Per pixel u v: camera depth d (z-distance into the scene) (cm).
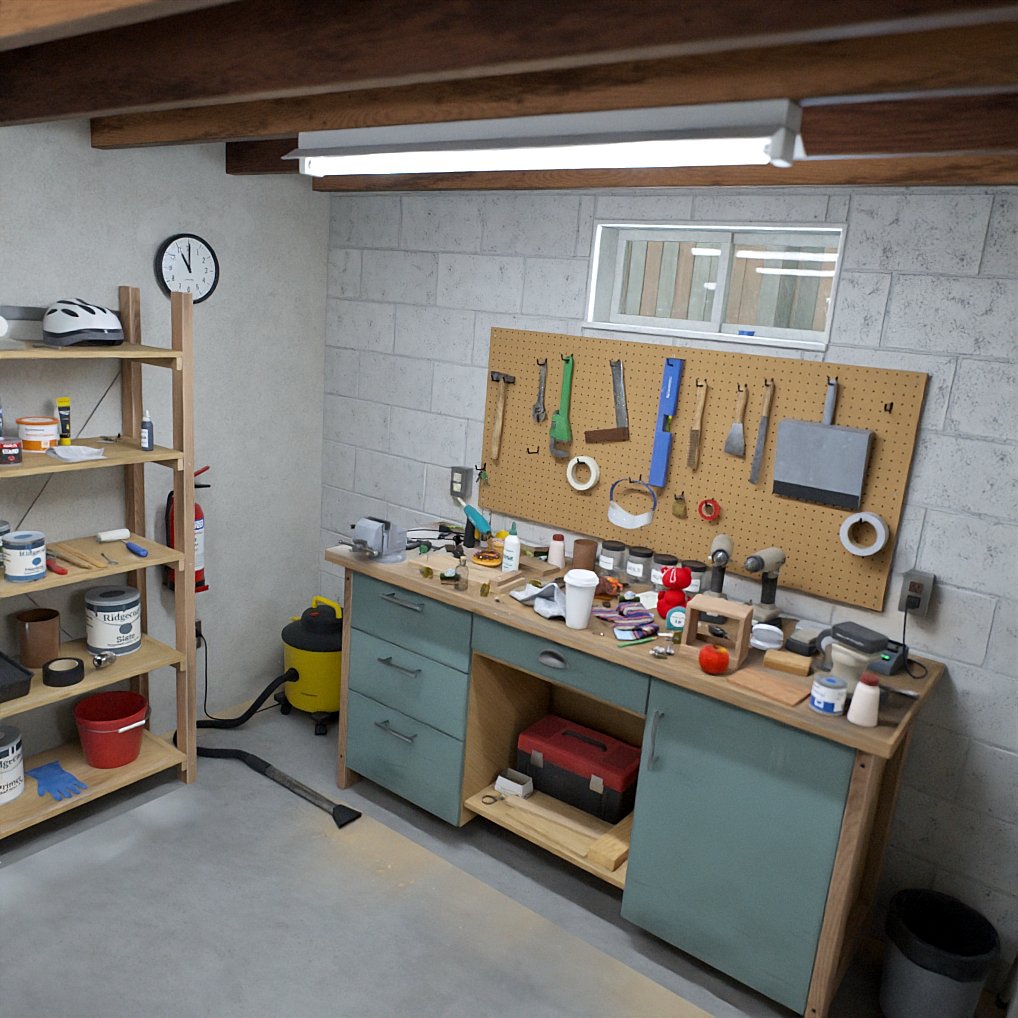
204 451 320.4
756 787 207.9
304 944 232.3
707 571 268.2
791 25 107.4
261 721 347.6
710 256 689.2
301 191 331.5
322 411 363.2
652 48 118.7
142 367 293.6
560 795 276.6
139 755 294.3
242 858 264.7
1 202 248.2
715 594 247.1
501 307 300.2
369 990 218.9
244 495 339.4
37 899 240.7
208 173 298.6
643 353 267.5
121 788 295.2
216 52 173.6
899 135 174.6
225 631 345.6
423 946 235.1
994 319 211.5
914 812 240.4
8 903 238.3
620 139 153.4
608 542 277.7
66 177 261.1
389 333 334.2
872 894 239.9
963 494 221.3
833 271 634.4
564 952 237.2
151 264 288.7
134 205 279.8
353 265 340.7
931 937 230.1
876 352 228.9
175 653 288.2
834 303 233.4
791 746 201.0
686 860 222.9
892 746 181.9
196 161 294.1
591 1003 220.6
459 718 264.8
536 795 277.2
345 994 217.1
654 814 226.8
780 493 245.6
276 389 341.4
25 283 257.9
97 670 271.6
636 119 154.9
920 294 220.6
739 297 679.6
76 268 269.1
